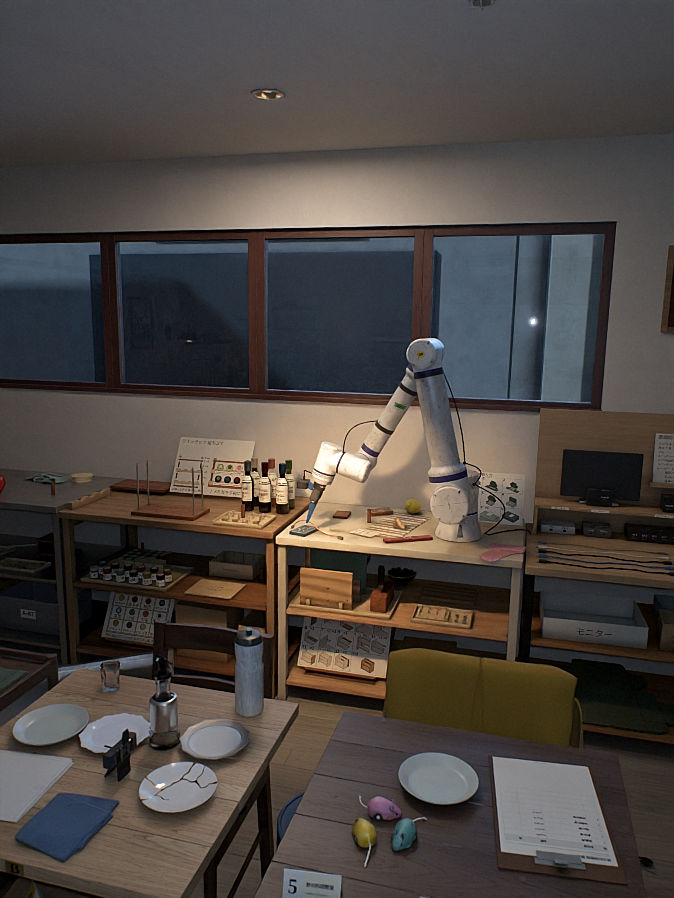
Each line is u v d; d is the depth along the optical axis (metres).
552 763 1.581
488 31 1.943
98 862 1.279
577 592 3.371
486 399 3.357
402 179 3.255
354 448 3.540
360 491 3.571
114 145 3.286
